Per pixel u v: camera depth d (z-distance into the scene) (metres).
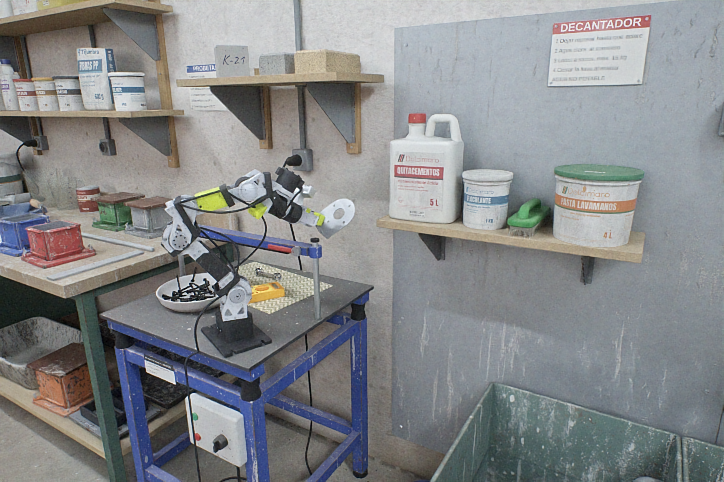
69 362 1.905
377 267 1.673
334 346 1.507
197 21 1.826
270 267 1.810
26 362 2.239
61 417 1.852
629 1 1.120
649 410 1.315
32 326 2.379
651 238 1.211
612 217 1.081
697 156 1.121
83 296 1.476
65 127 2.468
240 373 1.180
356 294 1.553
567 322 1.372
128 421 1.545
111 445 1.628
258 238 1.415
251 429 1.217
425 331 1.629
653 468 1.311
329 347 1.482
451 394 1.636
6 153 2.629
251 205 1.122
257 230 1.932
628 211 1.089
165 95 1.981
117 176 2.337
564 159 1.271
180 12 1.860
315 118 1.655
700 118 1.101
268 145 1.762
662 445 1.284
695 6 1.057
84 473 1.843
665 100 1.126
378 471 1.830
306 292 1.571
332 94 1.443
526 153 1.317
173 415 1.853
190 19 1.842
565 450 1.431
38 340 2.387
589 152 1.236
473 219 1.270
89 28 2.137
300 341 1.960
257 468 1.247
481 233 1.232
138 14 1.850
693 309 1.201
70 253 1.616
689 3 1.061
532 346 1.444
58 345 2.324
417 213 1.342
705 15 1.052
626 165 1.200
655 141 1.156
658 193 1.179
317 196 1.733
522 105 1.293
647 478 1.208
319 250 1.318
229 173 1.936
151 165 2.181
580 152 1.247
